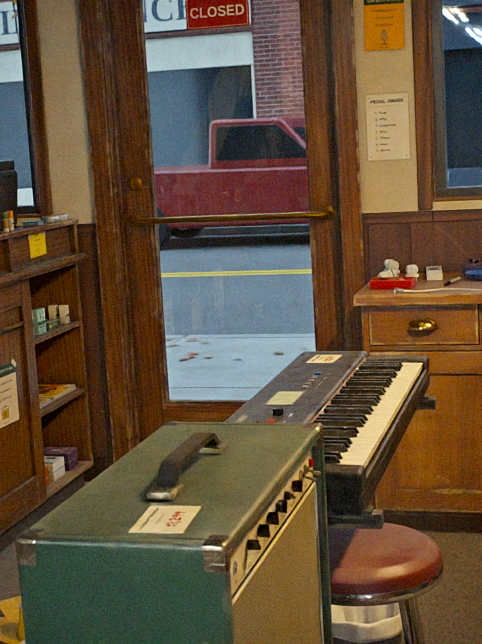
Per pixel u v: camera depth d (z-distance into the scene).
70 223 4.395
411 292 3.785
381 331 3.810
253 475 1.481
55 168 4.567
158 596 1.265
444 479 3.829
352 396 2.356
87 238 4.580
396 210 4.255
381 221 4.273
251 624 1.383
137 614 1.275
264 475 1.478
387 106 4.198
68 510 1.383
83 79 4.478
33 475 4.141
